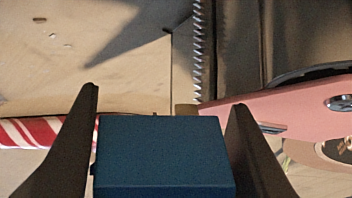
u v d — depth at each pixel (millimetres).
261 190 116
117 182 113
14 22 268
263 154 125
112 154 121
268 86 171
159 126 132
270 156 125
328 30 159
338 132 201
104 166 118
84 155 116
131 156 121
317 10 162
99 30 276
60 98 347
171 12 263
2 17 264
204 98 189
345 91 168
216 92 191
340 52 156
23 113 367
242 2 185
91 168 130
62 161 112
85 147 118
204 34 195
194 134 129
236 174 129
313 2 163
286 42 165
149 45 290
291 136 205
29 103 353
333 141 254
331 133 202
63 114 369
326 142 249
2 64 306
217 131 131
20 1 253
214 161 120
